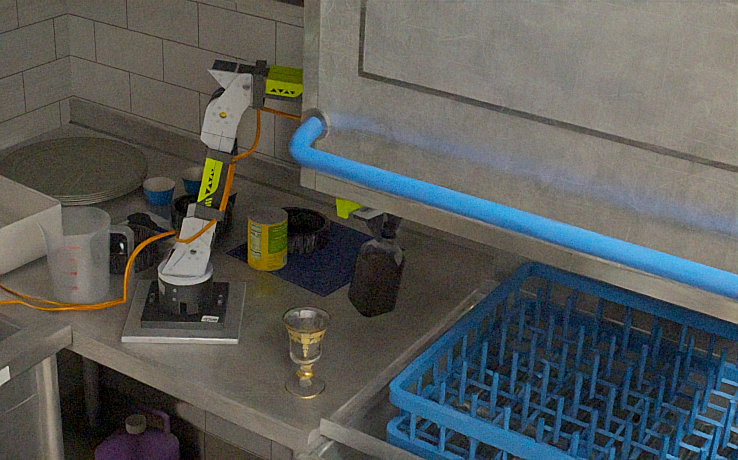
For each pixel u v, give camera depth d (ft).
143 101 8.938
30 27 8.771
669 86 4.037
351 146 4.878
